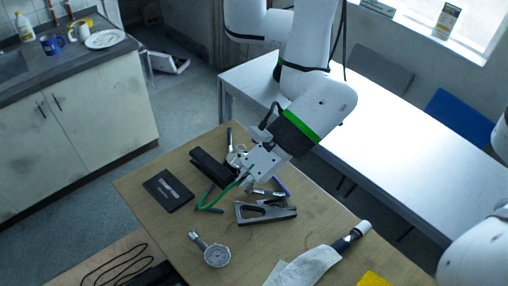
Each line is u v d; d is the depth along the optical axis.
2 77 1.328
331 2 0.584
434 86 1.511
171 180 0.706
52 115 1.279
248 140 0.826
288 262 0.602
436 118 1.481
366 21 1.613
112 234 1.605
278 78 0.998
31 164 1.354
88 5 1.527
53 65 1.190
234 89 0.992
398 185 0.745
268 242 0.631
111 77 1.382
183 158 0.772
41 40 1.199
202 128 2.204
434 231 0.675
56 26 1.472
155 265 0.830
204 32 2.506
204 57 2.739
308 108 0.574
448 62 1.372
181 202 0.667
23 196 1.430
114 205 1.733
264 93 0.965
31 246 1.490
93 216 1.670
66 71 1.172
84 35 1.307
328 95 0.565
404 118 0.927
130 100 1.561
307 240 0.637
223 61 2.667
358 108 0.943
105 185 1.823
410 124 0.909
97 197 1.760
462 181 0.763
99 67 1.298
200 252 0.607
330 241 0.637
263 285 0.565
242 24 0.826
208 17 2.338
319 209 0.691
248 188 0.705
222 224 0.654
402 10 1.456
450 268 0.239
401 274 0.585
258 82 1.003
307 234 0.647
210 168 0.700
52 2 1.364
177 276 0.786
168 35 3.029
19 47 1.313
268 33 0.851
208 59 2.706
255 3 0.763
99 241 1.568
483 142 1.321
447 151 0.839
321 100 0.568
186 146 0.800
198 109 2.341
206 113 2.314
